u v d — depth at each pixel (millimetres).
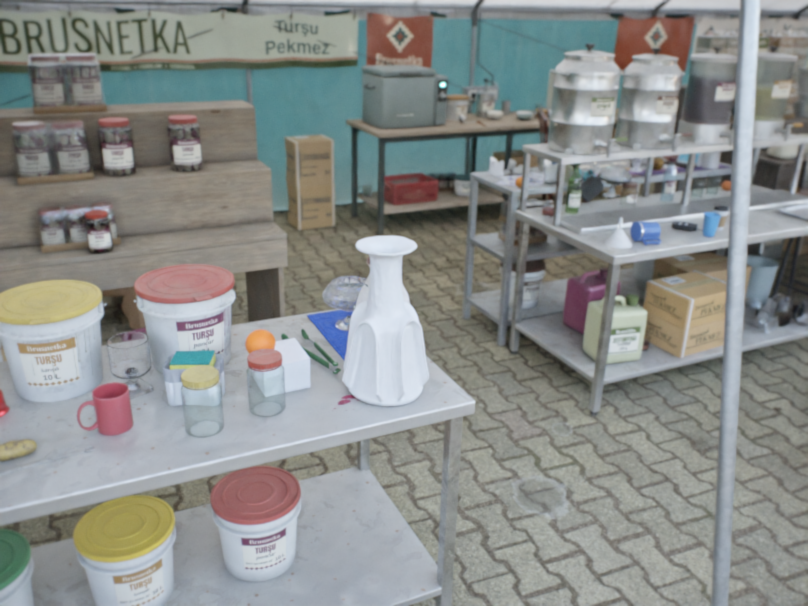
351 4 5901
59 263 2998
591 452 3115
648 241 3253
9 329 1768
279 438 1728
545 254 3946
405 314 1855
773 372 3822
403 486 2873
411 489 2860
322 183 5843
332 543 2306
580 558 2527
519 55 6770
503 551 2550
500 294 4354
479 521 2696
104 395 1756
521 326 3844
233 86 5811
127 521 2025
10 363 1831
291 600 2087
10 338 1765
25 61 5096
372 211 6442
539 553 2546
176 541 2298
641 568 2494
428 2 6197
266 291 3715
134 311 4088
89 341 1863
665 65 3428
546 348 3645
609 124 3358
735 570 2490
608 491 2876
